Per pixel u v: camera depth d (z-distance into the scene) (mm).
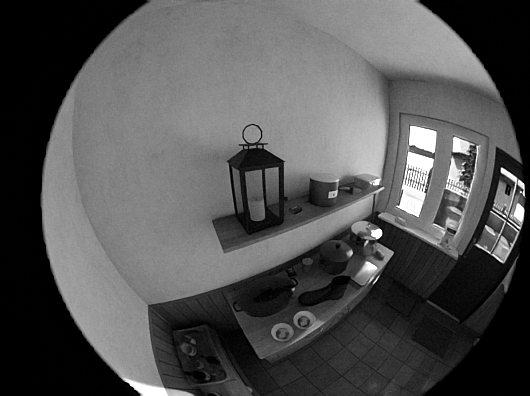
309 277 988
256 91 533
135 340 210
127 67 171
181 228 568
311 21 415
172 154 456
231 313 951
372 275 853
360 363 677
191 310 731
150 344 289
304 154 791
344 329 1106
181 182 513
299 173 818
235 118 540
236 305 764
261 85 531
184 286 655
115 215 360
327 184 698
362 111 936
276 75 540
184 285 653
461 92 362
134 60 174
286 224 614
